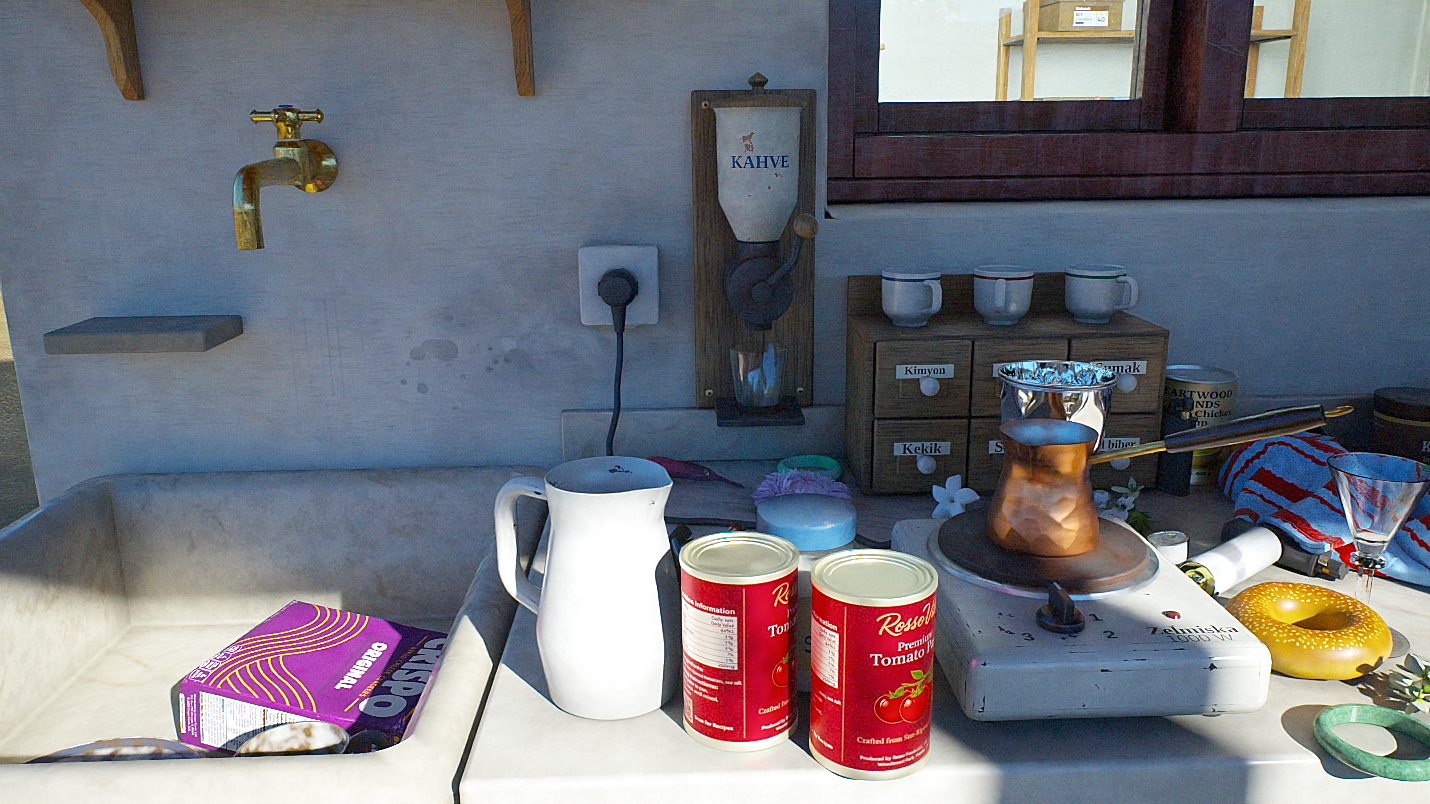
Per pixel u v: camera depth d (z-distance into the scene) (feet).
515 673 2.433
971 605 2.312
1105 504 3.277
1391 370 4.050
